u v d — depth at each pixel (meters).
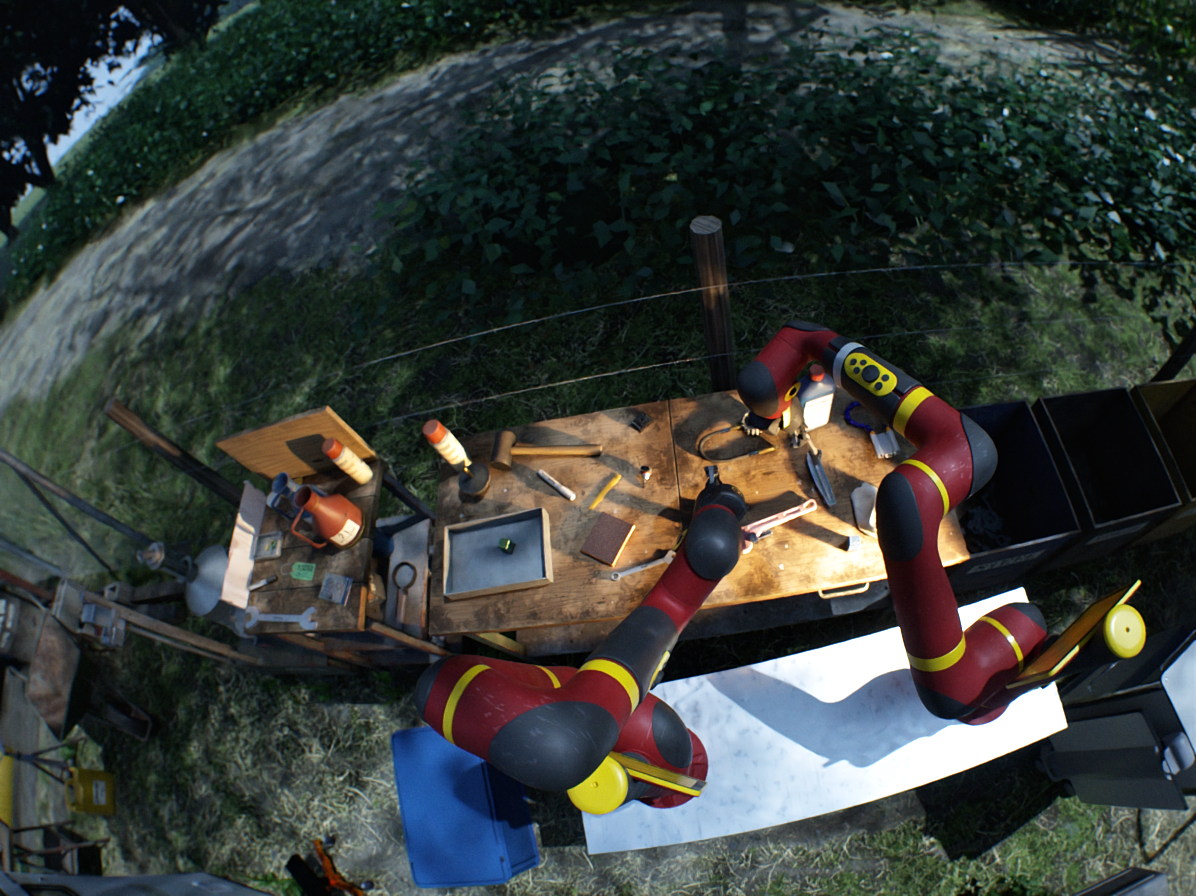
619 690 0.614
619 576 1.351
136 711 1.967
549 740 0.501
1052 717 1.076
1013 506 1.935
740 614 1.841
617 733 0.576
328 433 1.444
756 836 1.723
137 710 1.892
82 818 1.713
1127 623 0.613
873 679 1.191
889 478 0.736
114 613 1.190
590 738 0.527
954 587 1.862
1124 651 0.597
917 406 0.816
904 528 0.718
